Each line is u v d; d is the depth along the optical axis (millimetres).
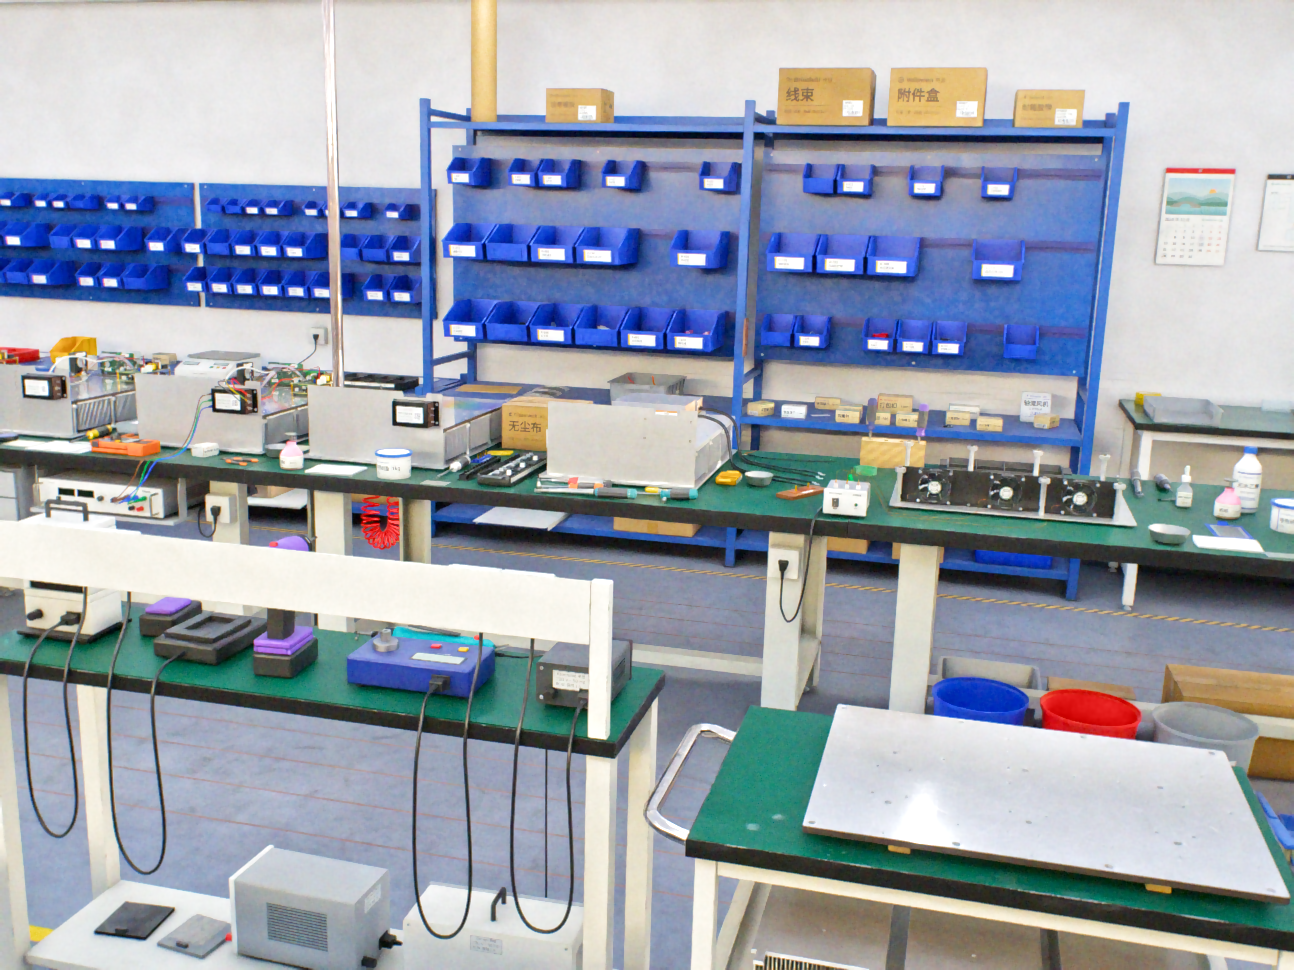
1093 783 1854
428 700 2047
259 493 6274
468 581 1918
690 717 4022
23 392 4087
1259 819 1826
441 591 1933
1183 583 5666
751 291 6068
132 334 7002
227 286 6517
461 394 5985
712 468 3891
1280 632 5024
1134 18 5404
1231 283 5521
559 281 5931
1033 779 1862
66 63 6759
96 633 2276
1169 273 5577
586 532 5871
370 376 6278
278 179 6582
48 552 2108
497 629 1922
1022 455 5902
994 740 1996
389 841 3194
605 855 1967
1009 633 4920
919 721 2063
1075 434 5339
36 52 6791
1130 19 5409
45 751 3655
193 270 6653
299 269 6634
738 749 2012
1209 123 5414
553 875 3053
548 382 6431
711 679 4352
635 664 4475
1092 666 4582
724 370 6183
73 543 2091
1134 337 5669
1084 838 1689
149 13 6575
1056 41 5500
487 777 3564
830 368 6048
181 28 6546
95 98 6758
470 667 2046
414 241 6422
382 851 3144
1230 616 5210
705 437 3770
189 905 2522
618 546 6023
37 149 6913
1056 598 5390
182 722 3880
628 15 5948
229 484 3968
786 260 5305
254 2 6414
